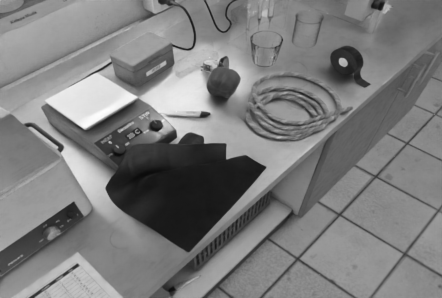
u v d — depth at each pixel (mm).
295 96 1044
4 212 638
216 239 1459
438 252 1707
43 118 1008
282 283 1620
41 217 714
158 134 915
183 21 1278
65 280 746
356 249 1715
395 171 1976
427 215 1821
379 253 1704
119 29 1138
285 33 1239
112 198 853
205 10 1318
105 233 807
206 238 801
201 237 801
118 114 914
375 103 1339
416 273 1649
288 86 1068
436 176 1958
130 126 900
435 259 1688
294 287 1610
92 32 1077
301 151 943
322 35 1233
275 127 983
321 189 1620
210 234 807
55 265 765
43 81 1038
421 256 1696
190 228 811
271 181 889
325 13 1310
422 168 1988
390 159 2023
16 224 677
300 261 1679
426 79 1839
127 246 790
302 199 1586
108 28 1108
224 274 1515
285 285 1615
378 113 1493
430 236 1755
